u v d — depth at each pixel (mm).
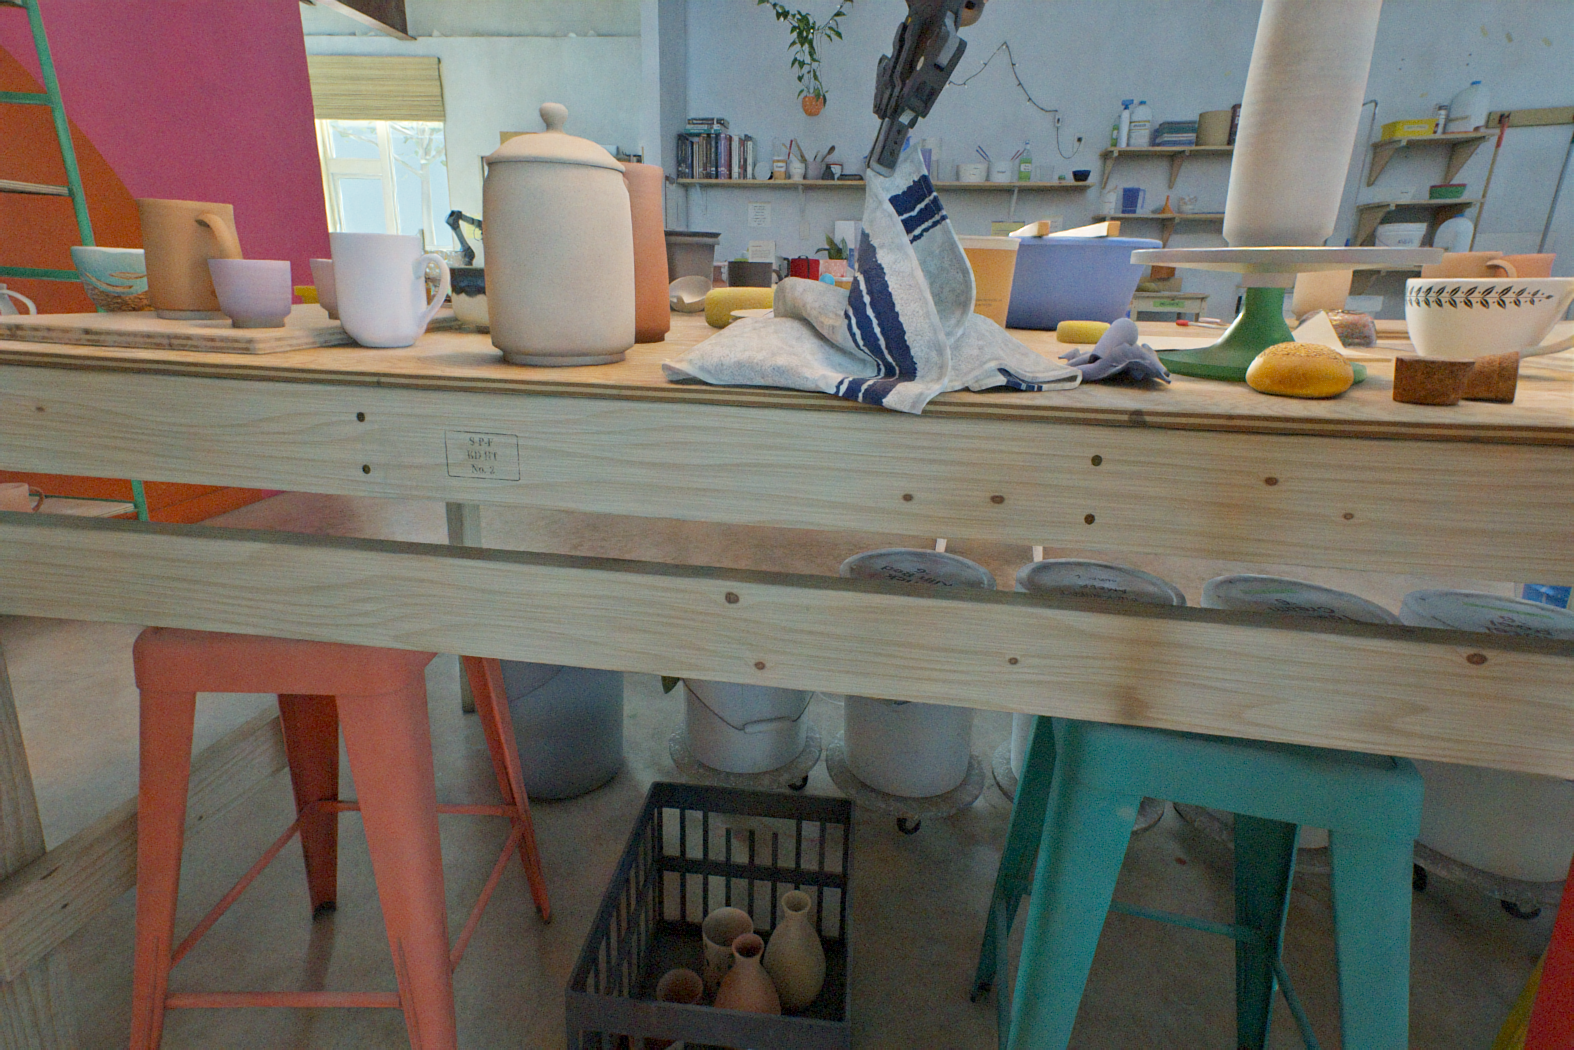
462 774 1802
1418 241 5318
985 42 5686
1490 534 574
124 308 1017
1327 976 1353
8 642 2383
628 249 756
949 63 630
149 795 961
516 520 3565
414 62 8894
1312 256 676
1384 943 757
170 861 973
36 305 2818
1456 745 651
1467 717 645
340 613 794
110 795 1728
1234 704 672
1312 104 718
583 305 724
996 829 1666
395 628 788
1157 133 5532
